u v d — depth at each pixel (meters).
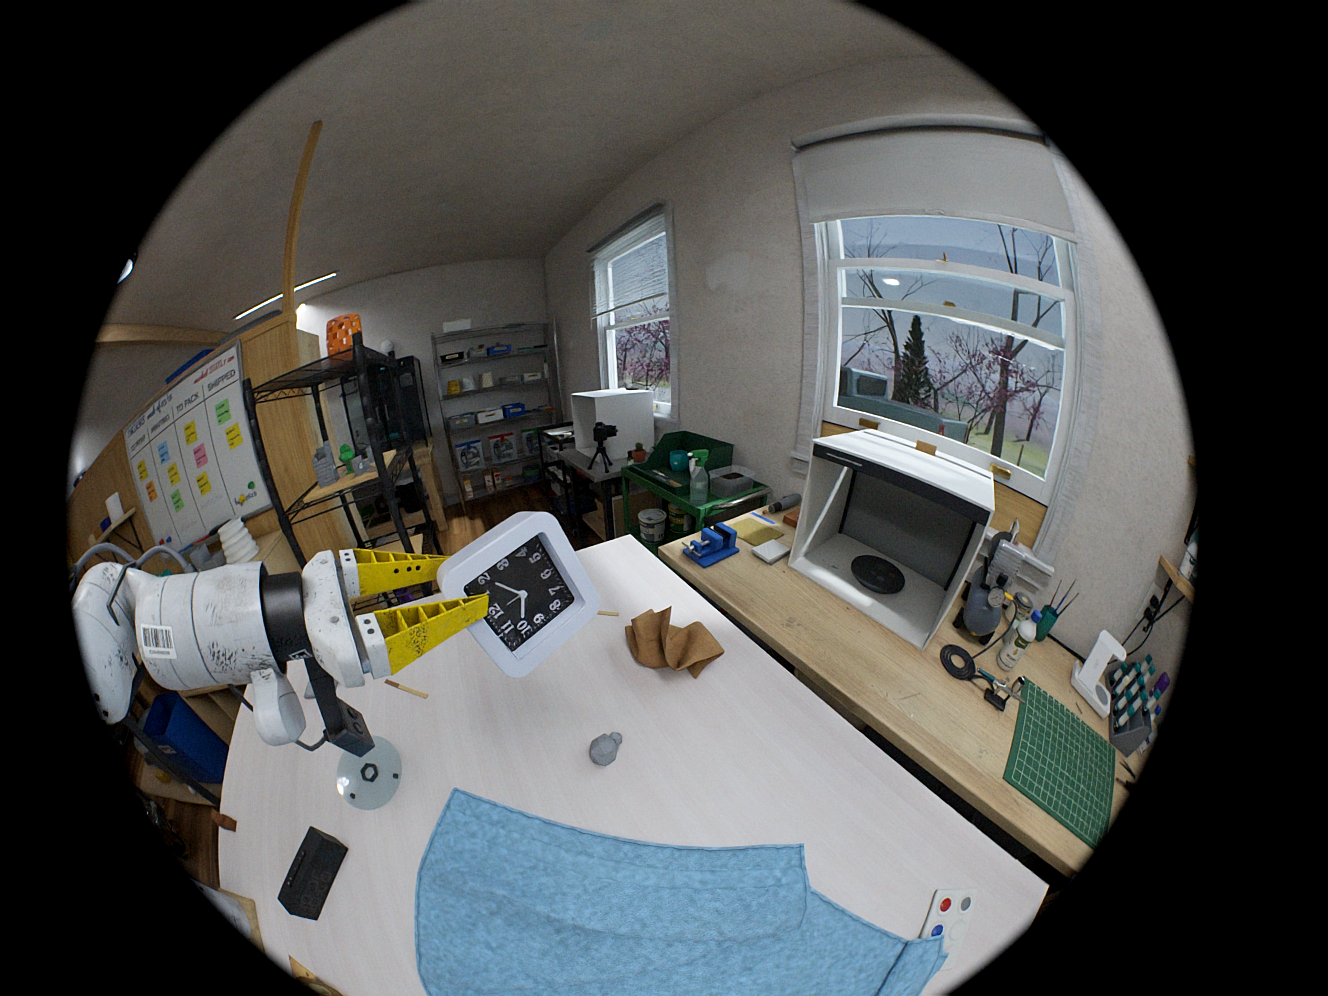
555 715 0.427
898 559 0.715
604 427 1.531
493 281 2.492
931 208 0.290
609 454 1.738
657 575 0.734
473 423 2.710
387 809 0.239
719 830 0.261
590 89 0.441
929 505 0.602
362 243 1.159
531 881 0.198
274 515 0.668
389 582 0.208
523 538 0.246
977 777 0.189
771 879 0.180
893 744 0.334
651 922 0.151
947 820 0.155
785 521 0.959
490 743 0.374
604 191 1.399
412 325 2.278
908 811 0.201
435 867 0.184
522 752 0.367
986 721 0.262
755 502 1.369
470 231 1.648
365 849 0.169
